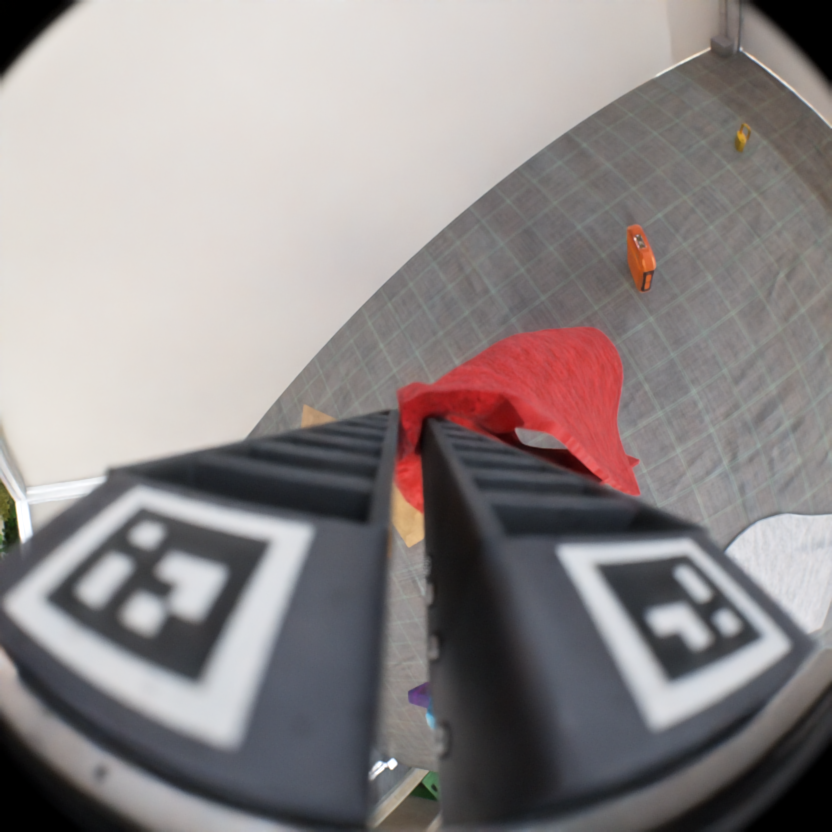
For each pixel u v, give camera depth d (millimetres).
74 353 359
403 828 1094
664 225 364
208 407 748
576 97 344
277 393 872
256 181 328
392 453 52
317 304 626
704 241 331
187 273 394
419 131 357
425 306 615
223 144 257
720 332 339
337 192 407
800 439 264
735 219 290
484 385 90
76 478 633
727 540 337
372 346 692
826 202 163
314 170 355
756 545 298
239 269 447
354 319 717
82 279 278
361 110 296
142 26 79
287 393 871
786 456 280
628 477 228
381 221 500
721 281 326
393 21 188
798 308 250
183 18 96
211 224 348
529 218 487
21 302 221
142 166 219
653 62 257
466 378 126
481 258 544
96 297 317
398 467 95
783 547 266
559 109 367
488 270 539
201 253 380
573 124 405
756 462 313
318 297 608
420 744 708
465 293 567
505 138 411
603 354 259
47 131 100
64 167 148
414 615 678
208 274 420
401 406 92
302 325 663
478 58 259
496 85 307
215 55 154
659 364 399
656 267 384
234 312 525
